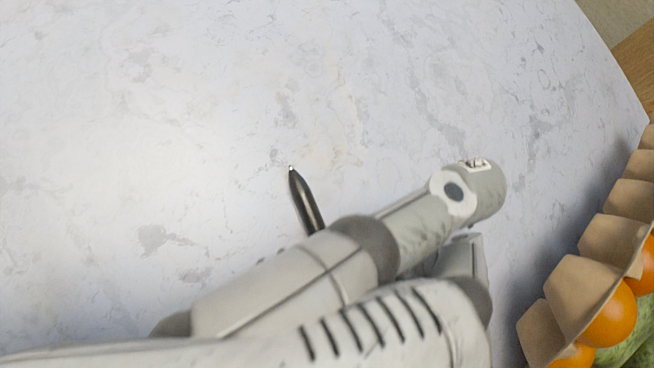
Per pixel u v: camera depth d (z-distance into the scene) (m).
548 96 0.202
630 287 0.054
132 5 0.294
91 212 0.222
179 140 0.237
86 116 0.253
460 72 0.229
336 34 0.259
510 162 0.189
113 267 0.204
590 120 0.180
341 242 0.076
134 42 0.277
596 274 0.070
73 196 0.228
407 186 0.200
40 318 0.191
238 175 0.222
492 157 0.194
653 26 0.293
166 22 0.282
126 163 0.234
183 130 0.240
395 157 0.210
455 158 0.201
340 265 0.067
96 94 0.260
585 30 0.219
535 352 0.089
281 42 0.261
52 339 0.184
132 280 0.199
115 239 0.212
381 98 0.231
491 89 0.217
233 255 0.199
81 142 0.245
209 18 0.279
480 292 0.051
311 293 0.061
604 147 0.164
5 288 0.202
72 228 0.218
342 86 0.239
